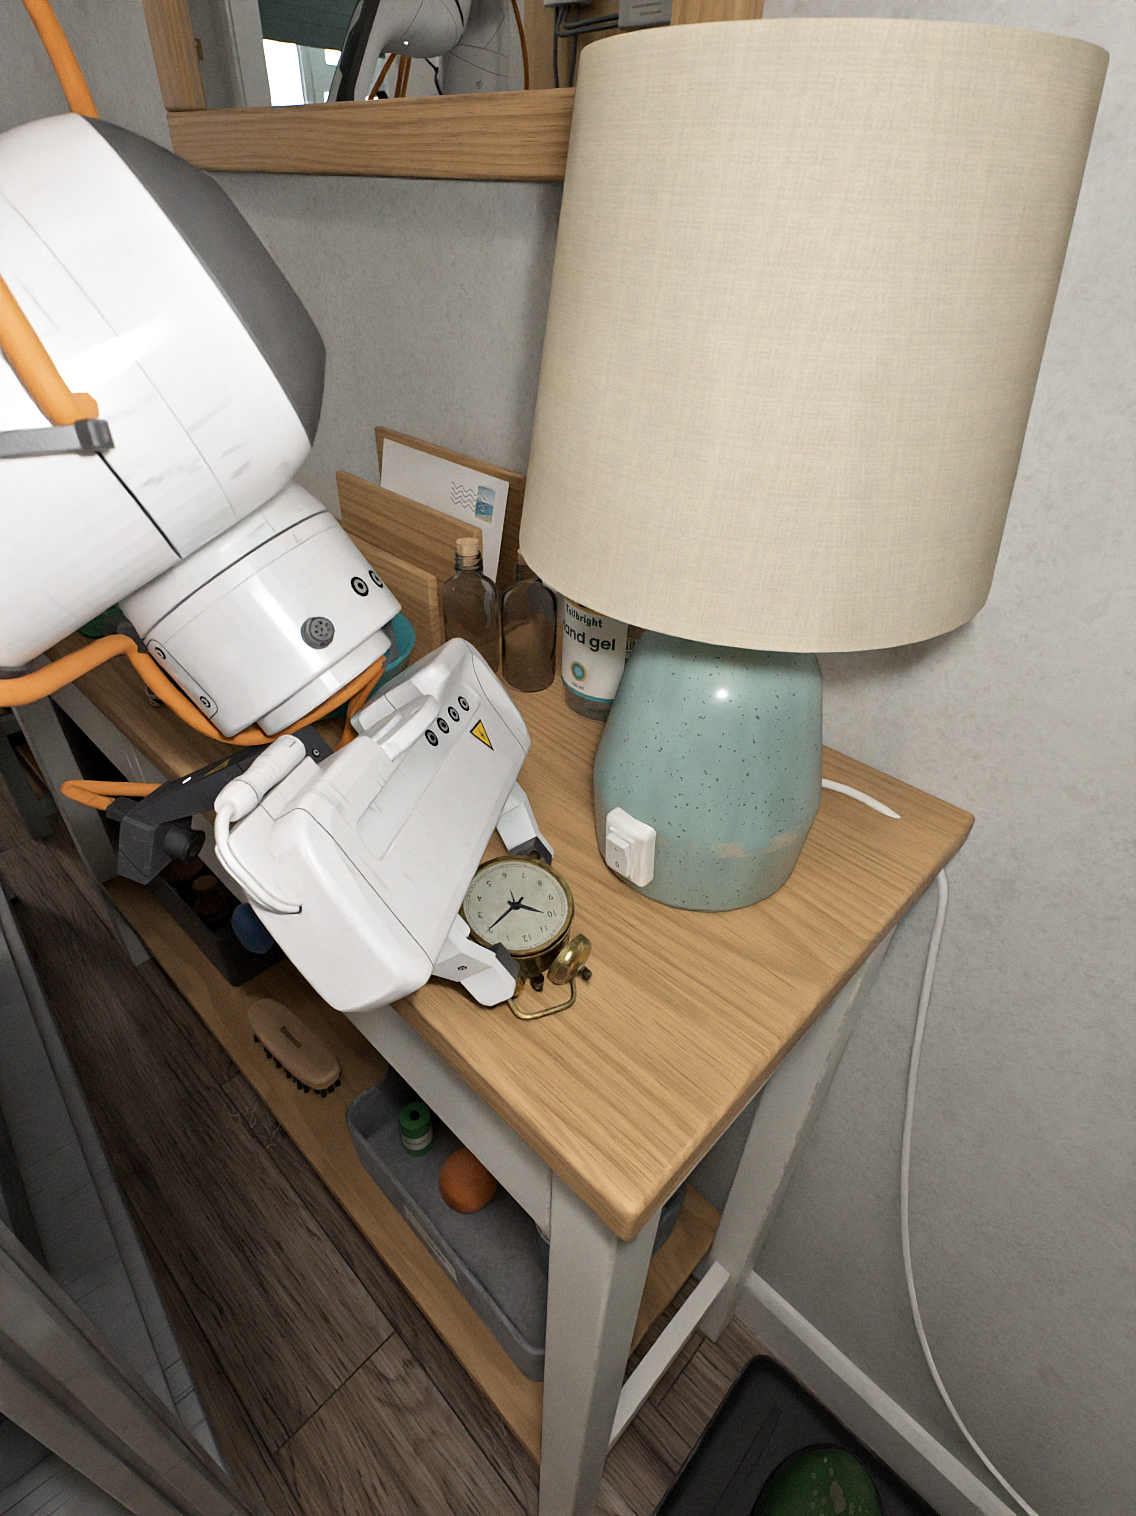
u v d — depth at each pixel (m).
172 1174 1.057
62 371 0.166
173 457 0.187
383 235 0.625
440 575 0.617
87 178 0.166
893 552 0.244
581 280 0.244
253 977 1.076
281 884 0.245
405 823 0.292
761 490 0.234
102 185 0.167
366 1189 0.858
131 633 0.280
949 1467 0.769
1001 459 0.250
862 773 0.499
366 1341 0.912
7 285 0.152
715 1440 0.845
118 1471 0.503
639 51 0.206
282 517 0.274
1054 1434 0.655
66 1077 1.017
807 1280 0.827
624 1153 0.297
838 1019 0.548
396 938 0.257
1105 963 0.455
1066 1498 0.678
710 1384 0.890
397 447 0.656
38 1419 0.426
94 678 0.562
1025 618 0.409
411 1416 0.858
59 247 0.163
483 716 0.387
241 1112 1.130
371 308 0.672
